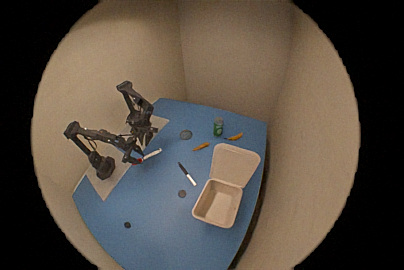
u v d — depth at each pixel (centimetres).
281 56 87.7
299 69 58.1
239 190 47.2
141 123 52.7
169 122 102.2
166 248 37.8
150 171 70.3
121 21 51.8
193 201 56.5
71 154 57.8
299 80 59.8
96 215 44.6
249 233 61.2
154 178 66.8
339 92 16.0
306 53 40.5
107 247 30.5
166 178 66.8
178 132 92.9
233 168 43.8
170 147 83.1
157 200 57.1
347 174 9.2
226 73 143.5
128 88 62.5
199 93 190.7
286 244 20.5
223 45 115.7
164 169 71.1
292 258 11.2
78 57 39.1
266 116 155.8
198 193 59.6
